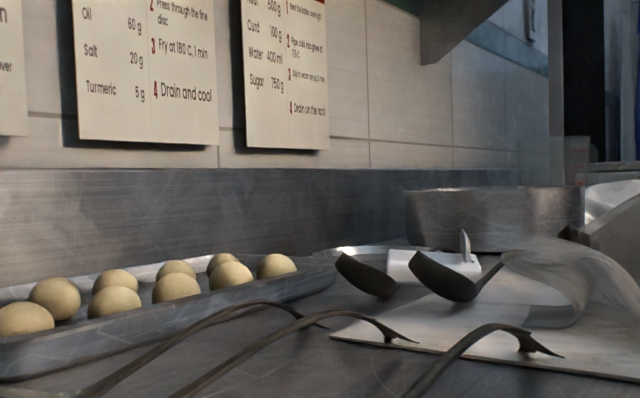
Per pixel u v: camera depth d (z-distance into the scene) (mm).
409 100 951
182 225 536
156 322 320
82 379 268
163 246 518
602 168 1184
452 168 1044
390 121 899
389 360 281
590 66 2334
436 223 679
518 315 352
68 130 470
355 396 235
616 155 2514
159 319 322
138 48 504
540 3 1571
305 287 434
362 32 834
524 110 1453
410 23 955
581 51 2349
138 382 261
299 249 677
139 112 504
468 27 930
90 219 460
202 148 586
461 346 212
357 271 390
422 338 309
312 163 736
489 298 405
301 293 431
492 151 1266
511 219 641
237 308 295
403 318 355
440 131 1048
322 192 714
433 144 1024
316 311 394
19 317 293
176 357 298
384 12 885
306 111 698
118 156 507
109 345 297
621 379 242
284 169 657
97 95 471
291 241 665
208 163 593
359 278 396
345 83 798
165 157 548
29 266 421
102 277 409
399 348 300
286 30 668
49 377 272
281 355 295
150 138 513
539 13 1563
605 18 2319
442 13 953
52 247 435
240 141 630
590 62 2333
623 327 317
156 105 519
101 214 468
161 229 516
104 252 470
